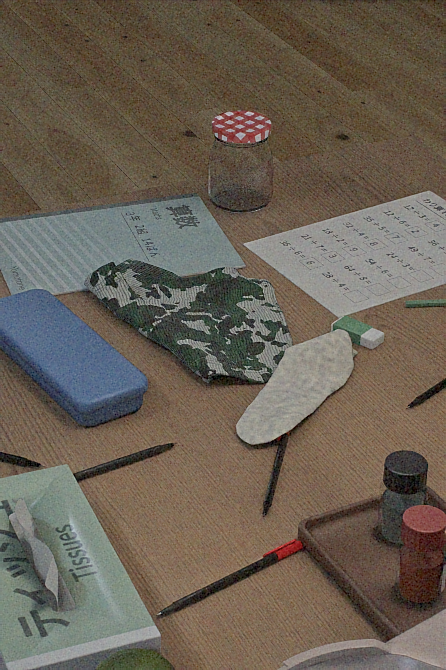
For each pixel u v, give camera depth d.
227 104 3.915
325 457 1.533
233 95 3.959
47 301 1.696
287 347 1.685
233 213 1.935
